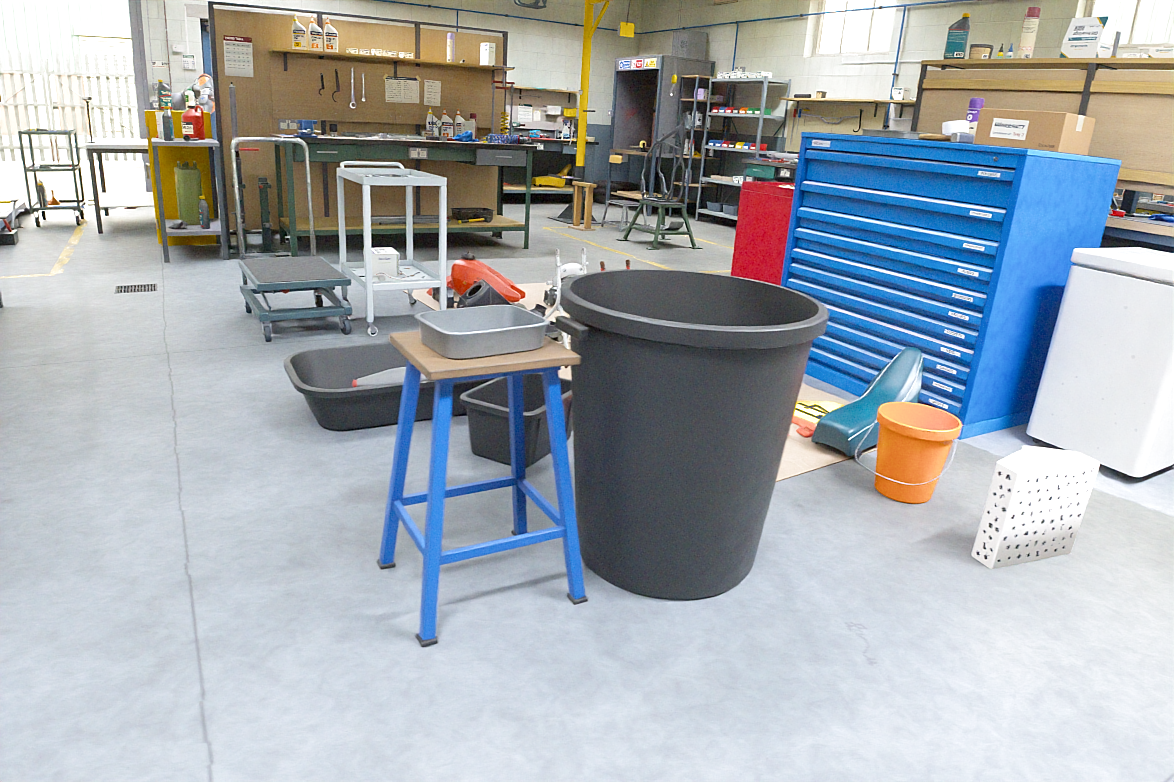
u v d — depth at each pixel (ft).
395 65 20.503
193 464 7.744
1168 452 8.801
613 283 6.710
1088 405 8.973
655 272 6.871
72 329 11.965
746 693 5.068
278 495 7.253
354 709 4.700
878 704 5.021
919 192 9.970
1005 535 6.643
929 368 10.171
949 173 9.445
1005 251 8.906
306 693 4.798
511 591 6.029
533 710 4.805
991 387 9.725
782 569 6.576
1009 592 6.399
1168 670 5.454
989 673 5.369
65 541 6.212
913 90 23.411
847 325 12.257
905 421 8.320
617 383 5.438
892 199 10.257
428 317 5.436
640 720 4.779
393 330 13.006
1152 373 8.287
